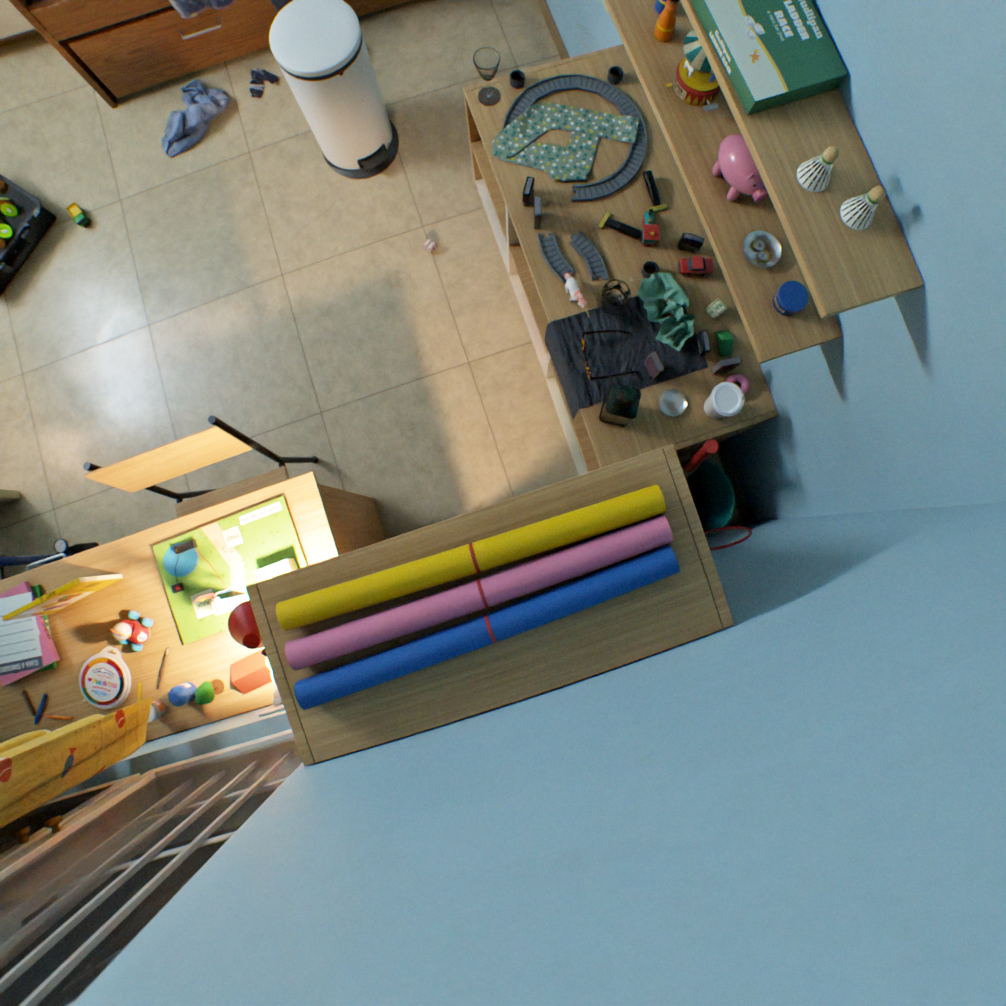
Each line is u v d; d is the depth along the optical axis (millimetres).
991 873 265
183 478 2363
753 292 1334
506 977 307
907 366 1148
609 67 1862
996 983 218
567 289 1782
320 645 842
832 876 300
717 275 1801
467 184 2457
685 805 429
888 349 1188
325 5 1886
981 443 1017
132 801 1149
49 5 2036
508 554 853
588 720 696
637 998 265
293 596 888
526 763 624
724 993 252
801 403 1617
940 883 269
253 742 1334
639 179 1828
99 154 2484
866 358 1270
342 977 348
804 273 1041
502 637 848
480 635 842
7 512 2355
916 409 1162
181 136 2428
